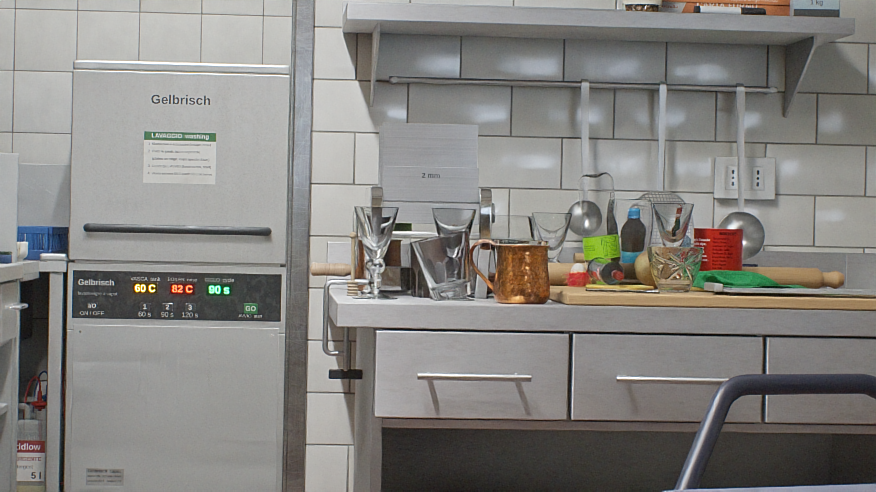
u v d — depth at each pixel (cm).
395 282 385.4
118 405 626.8
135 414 627.2
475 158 370.0
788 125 416.8
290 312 407.7
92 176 624.6
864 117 417.9
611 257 377.8
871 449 388.0
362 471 369.9
